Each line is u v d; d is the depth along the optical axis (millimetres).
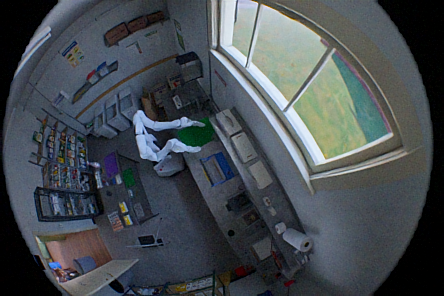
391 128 135
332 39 206
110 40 1130
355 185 304
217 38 825
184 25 1180
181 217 2248
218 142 1775
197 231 2167
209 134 1808
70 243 1523
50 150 1158
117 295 867
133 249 1928
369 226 215
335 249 448
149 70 2424
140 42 1703
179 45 1941
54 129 1361
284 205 951
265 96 738
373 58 100
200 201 2357
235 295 1254
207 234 2151
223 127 1118
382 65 82
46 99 911
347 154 362
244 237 1386
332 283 391
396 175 111
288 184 876
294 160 639
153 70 2485
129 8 944
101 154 2603
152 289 1434
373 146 224
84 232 1845
